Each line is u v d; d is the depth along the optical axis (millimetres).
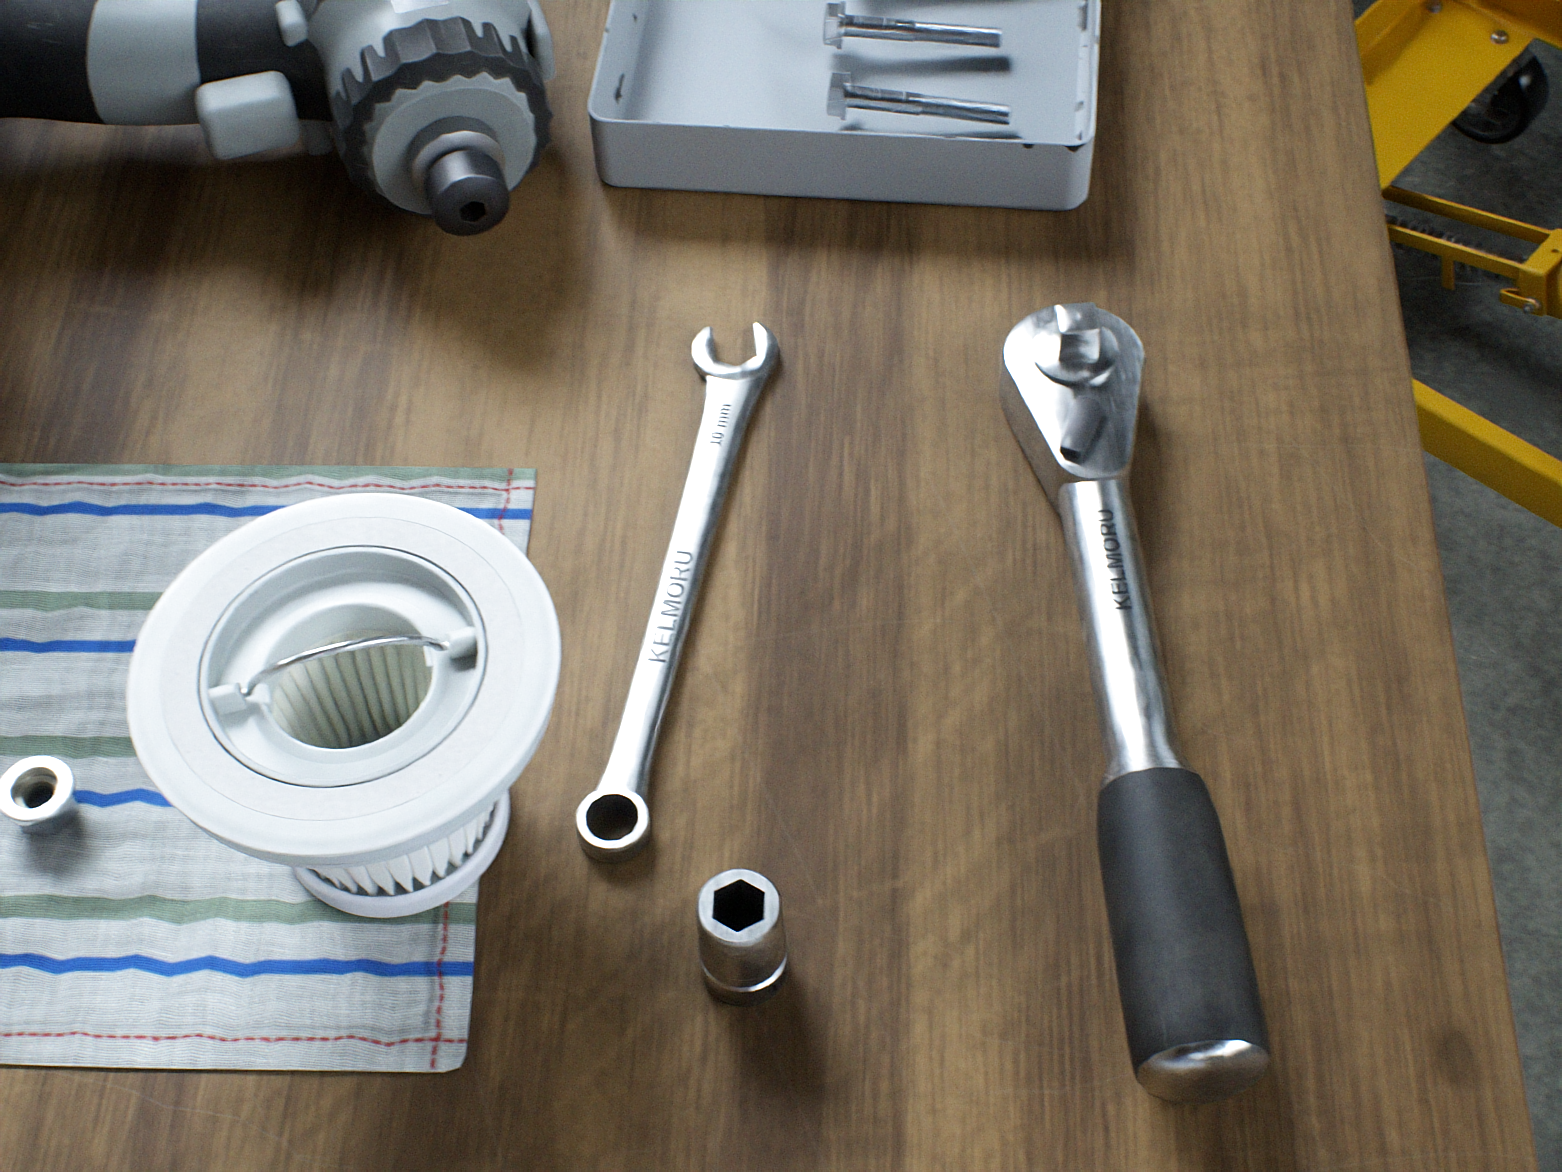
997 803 498
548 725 515
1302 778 498
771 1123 456
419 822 427
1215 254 591
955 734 509
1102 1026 466
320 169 624
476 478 557
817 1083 461
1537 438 1601
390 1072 466
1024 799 498
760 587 535
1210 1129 452
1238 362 569
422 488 555
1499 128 1752
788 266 595
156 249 609
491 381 576
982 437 559
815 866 490
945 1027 467
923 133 621
